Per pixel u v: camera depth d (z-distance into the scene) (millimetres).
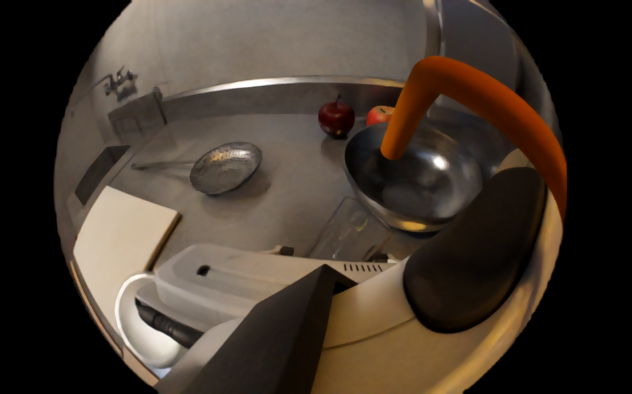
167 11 385
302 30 425
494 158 206
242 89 546
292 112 563
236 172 408
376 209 241
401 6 317
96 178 700
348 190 347
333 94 501
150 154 526
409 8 155
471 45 106
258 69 522
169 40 475
